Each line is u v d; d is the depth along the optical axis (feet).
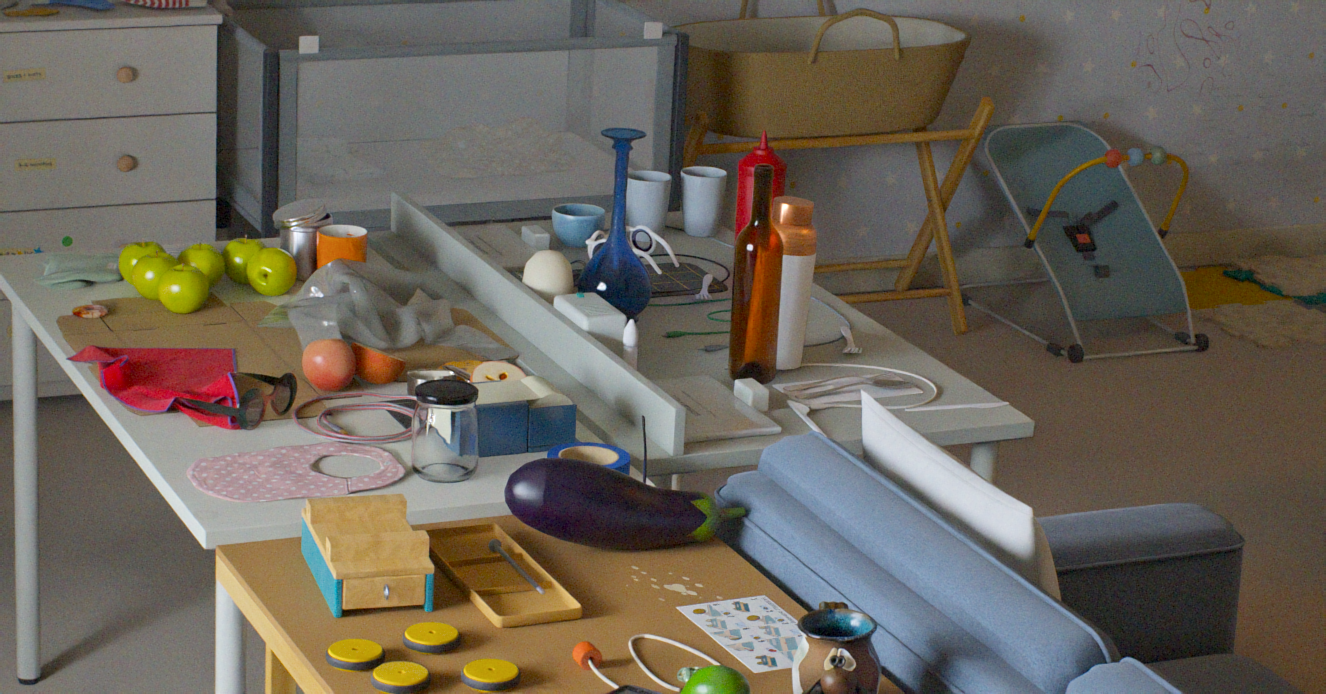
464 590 12.657
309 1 22.942
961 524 12.879
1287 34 26.626
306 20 23.024
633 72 23.204
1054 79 25.842
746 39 24.374
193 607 18.672
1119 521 15.003
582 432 14.630
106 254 16.898
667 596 12.754
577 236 17.474
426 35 23.538
